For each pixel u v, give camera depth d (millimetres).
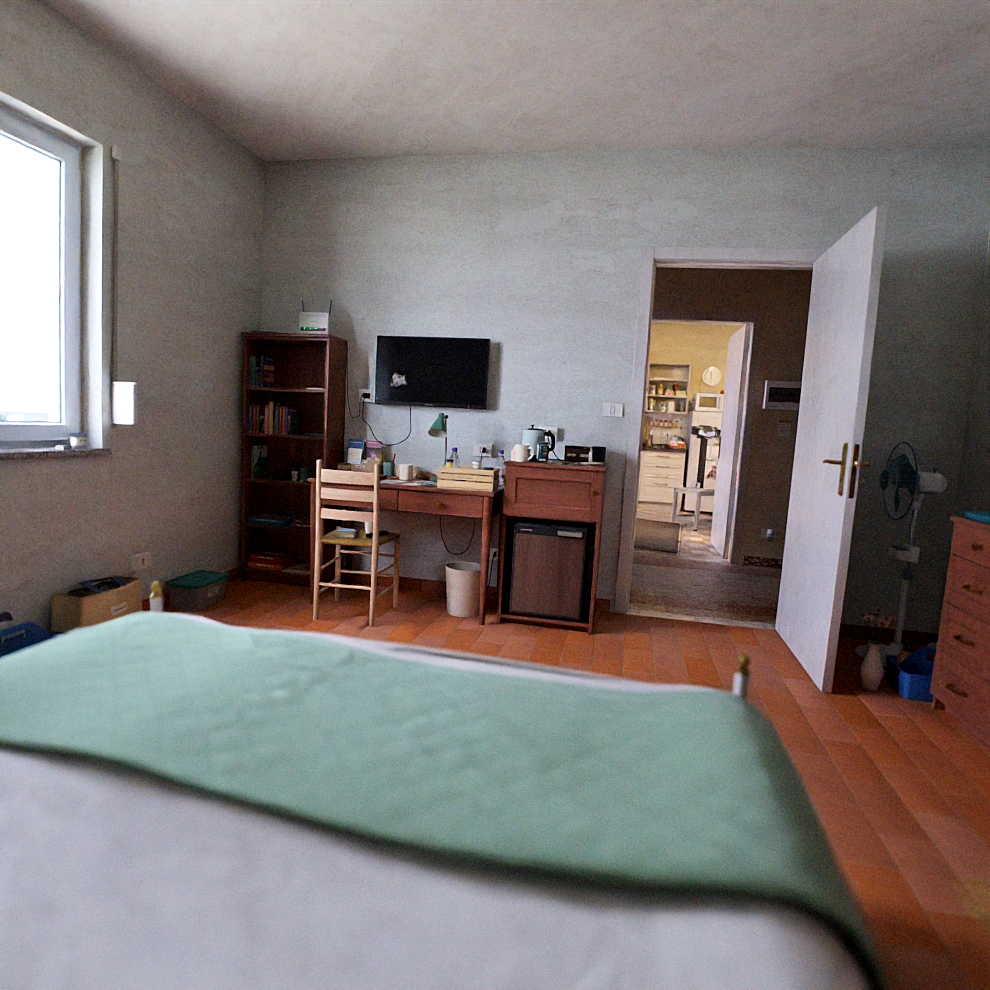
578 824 929
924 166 3297
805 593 3149
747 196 3494
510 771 1086
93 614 2729
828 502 2909
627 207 3630
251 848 862
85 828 879
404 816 932
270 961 688
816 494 3101
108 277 2915
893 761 2206
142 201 3074
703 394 8849
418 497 3483
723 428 6300
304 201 4025
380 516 4130
